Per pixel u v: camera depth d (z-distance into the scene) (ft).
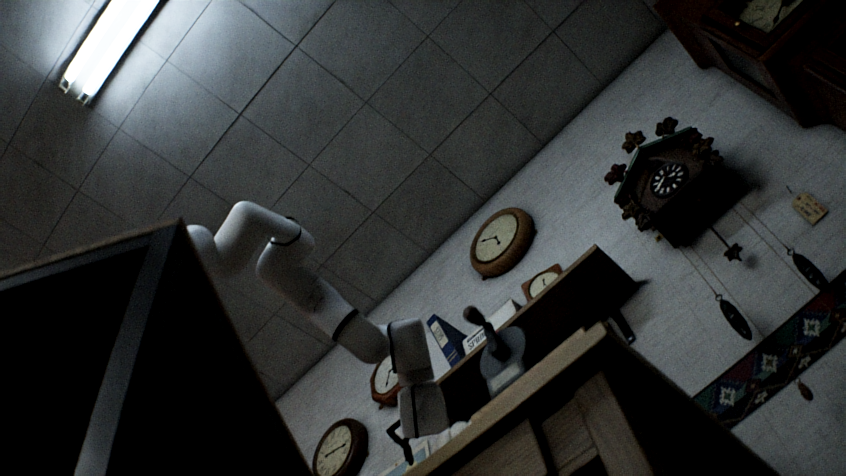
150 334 1.671
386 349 4.222
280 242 4.310
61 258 2.113
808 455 3.527
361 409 7.652
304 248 4.328
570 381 2.660
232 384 2.401
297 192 7.645
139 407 1.492
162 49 6.482
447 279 7.783
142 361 1.579
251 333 8.714
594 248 5.165
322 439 7.623
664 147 5.436
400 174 7.692
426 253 8.364
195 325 2.227
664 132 5.338
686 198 5.042
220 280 8.181
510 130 7.557
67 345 2.317
